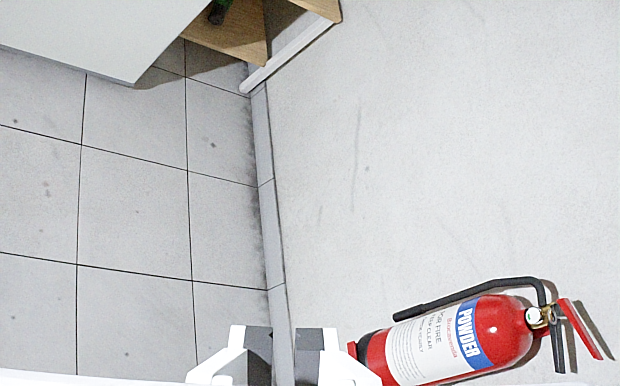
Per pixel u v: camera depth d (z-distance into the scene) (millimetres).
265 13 1964
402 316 1172
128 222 1467
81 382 164
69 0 1242
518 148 1170
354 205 1490
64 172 1401
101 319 1325
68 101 1478
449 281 1237
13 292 1214
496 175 1198
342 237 1500
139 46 1418
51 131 1416
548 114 1130
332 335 211
